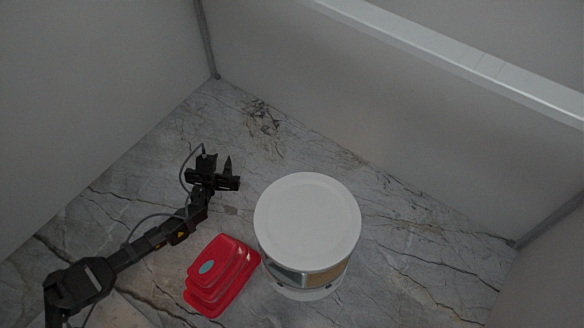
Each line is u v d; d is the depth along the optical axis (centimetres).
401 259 131.2
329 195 109.4
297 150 153.5
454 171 126.3
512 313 104.8
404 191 144.2
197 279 104.2
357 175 147.7
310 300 124.0
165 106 158.6
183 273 129.1
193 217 100.3
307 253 100.9
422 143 125.9
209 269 105.7
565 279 87.0
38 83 110.2
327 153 152.7
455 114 109.8
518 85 43.5
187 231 101.6
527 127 99.1
